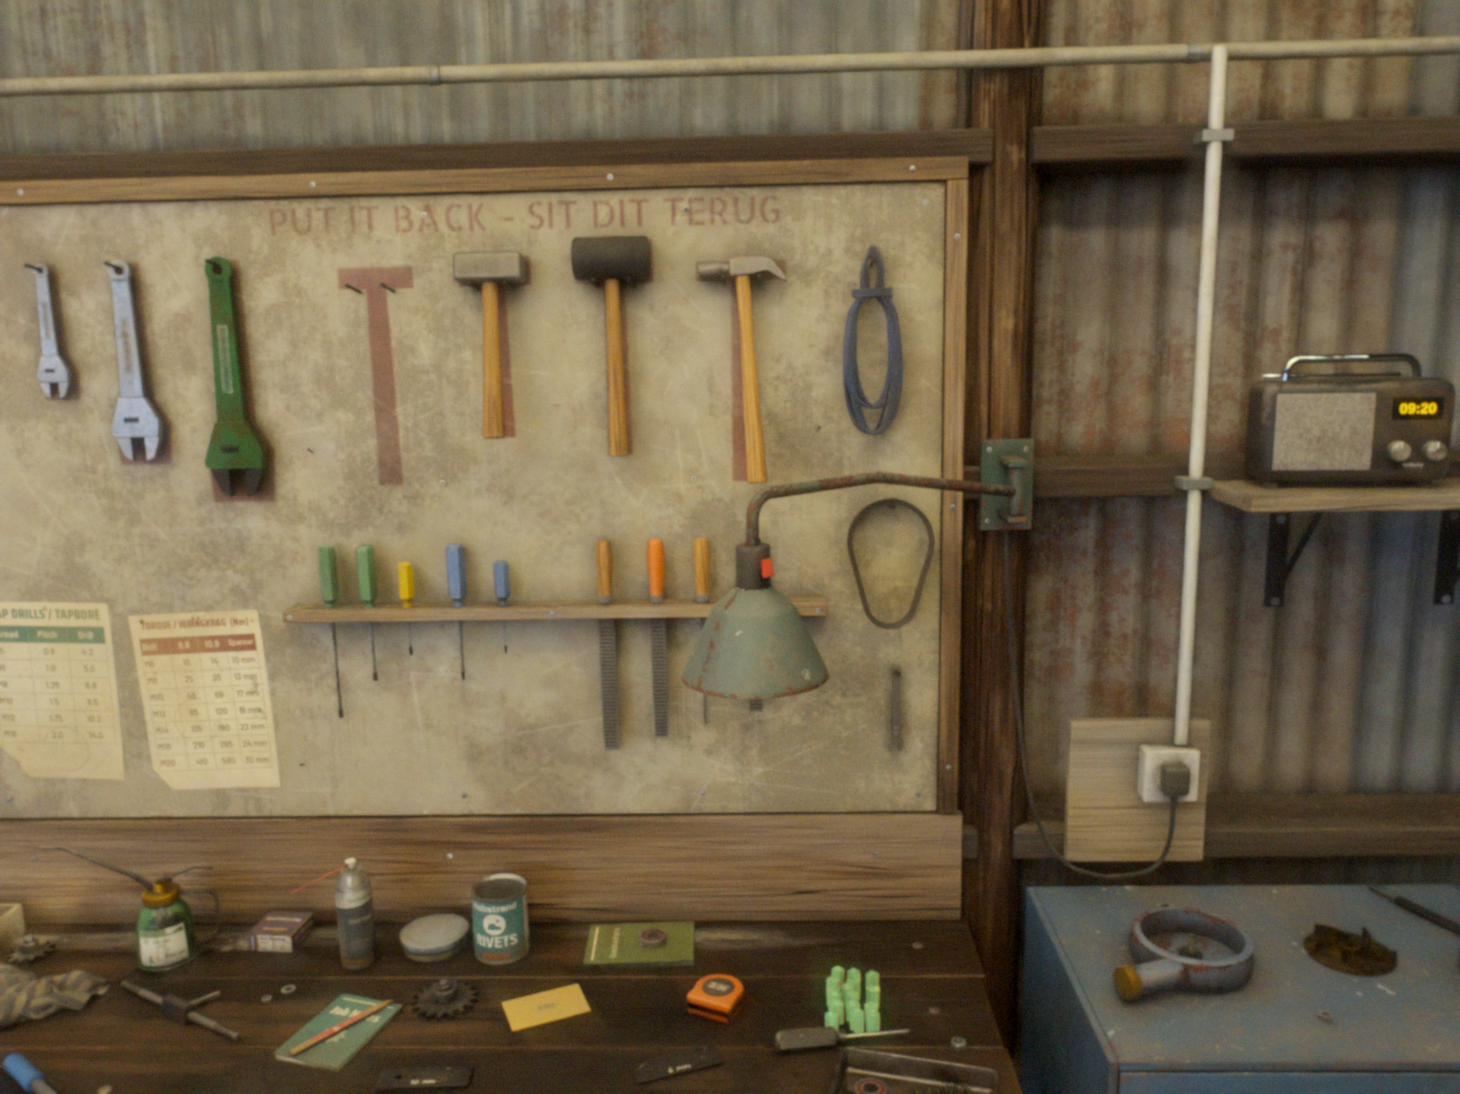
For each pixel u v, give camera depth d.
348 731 1.849
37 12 1.832
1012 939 1.949
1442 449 1.582
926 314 1.698
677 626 1.800
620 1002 1.668
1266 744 1.992
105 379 1.753
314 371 1.741
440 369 1.735
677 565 1.781
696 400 1.732
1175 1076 1.432
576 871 1.880
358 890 1.749
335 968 1.775
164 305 1.729
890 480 1.494
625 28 1.798
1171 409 1.895
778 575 1.779
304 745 1.856
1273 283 1.851
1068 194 1.830
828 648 1.799
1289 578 1.947
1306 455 1.621
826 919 1.883
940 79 1.811
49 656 1.840
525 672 1.822
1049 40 1.787
